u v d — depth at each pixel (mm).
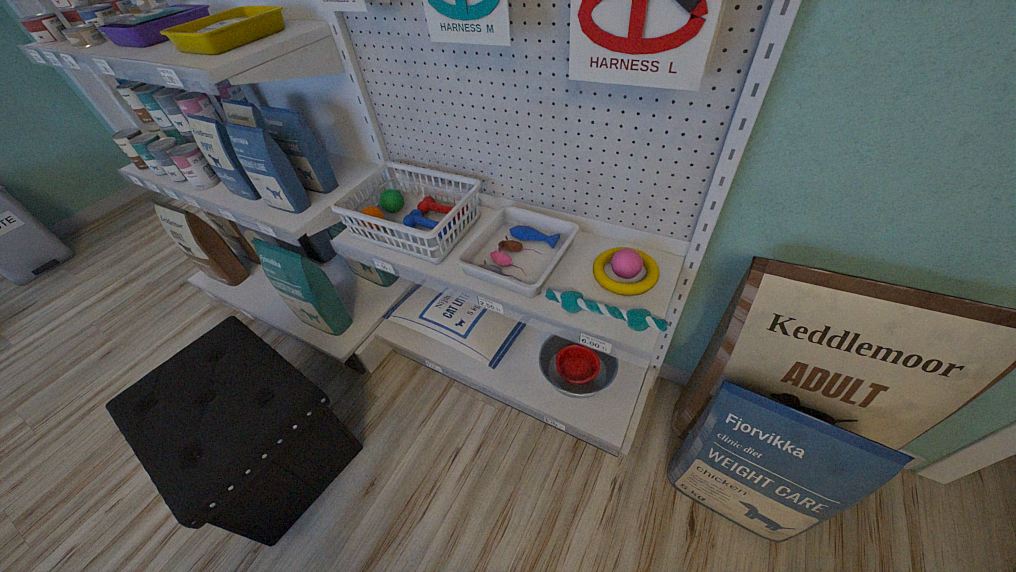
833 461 650
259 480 865
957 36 472
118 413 902
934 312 590
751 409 698
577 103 718
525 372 1104
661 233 817
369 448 1141
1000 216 565
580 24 521
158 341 1514
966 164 545
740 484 791
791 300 665
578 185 838
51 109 1946
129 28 821
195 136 966
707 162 676
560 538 942
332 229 1295
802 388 730
